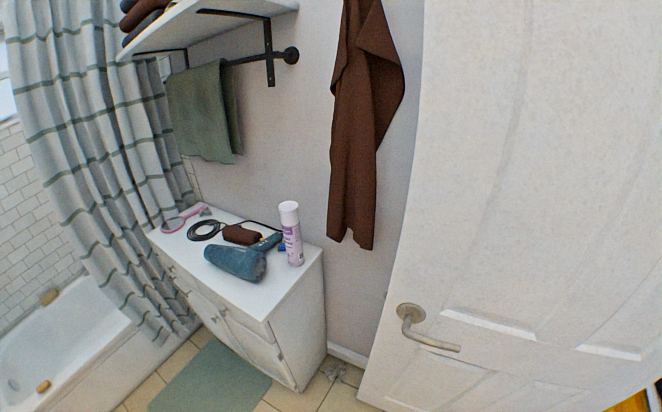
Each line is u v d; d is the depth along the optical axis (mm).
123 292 802
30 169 695
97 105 523
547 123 185
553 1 119
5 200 574
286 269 659
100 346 700
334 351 1129
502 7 152
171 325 1039
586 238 201
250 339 734
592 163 168
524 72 176
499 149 228
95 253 667
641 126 112
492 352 371
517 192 240
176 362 1055
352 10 347
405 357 530
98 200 618
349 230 667
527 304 289
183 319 1133
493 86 200
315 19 417
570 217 207
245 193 834
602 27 99
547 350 294
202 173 932
